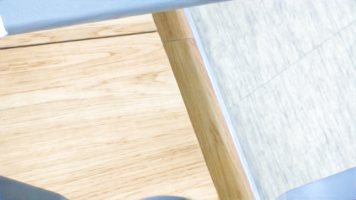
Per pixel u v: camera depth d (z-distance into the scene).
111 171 1.458
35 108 1.432
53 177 1.394
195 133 1.673
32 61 1.469
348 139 1.446
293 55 1.537
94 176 1.436
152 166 1.508
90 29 1.566
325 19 1.451
